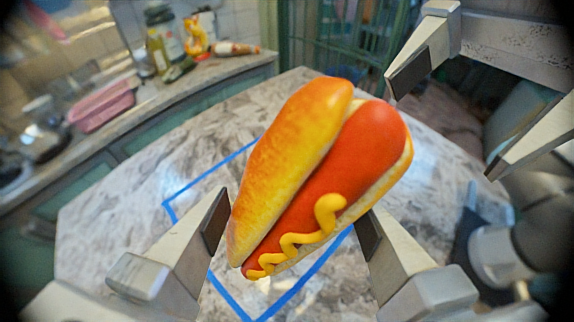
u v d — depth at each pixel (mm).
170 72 574
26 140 315
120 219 323
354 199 52
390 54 753
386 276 52
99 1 456
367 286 249
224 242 311
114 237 293
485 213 304
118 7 523
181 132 518
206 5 790
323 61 1941
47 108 378
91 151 392
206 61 719
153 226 321
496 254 183
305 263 286
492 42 53
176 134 513
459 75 2371
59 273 218
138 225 319
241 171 420
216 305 233
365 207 60
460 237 257
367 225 72
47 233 340
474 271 210
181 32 822
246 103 604
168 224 328
